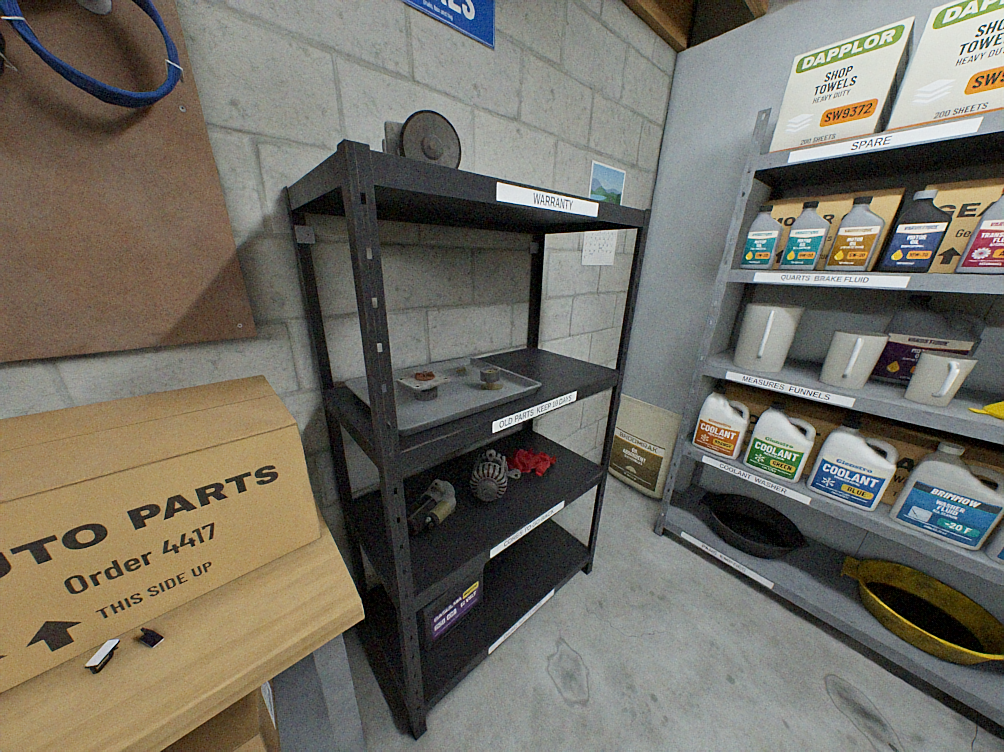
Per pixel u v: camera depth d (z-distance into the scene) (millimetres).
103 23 557
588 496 2003
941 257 961
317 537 599
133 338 679
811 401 1436
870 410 1052
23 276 575
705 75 1526
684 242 1733
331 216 861
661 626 1295
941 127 853
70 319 620
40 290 590
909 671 1172
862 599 1284
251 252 777
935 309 1180
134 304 666
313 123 785
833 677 1149
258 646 435
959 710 1074
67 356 645
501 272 1276
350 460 1089
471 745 970
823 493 1208
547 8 1090
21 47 517
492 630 1156
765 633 1279
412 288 1059
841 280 1040
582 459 1389
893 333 1167
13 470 394
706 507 1774
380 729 1000
